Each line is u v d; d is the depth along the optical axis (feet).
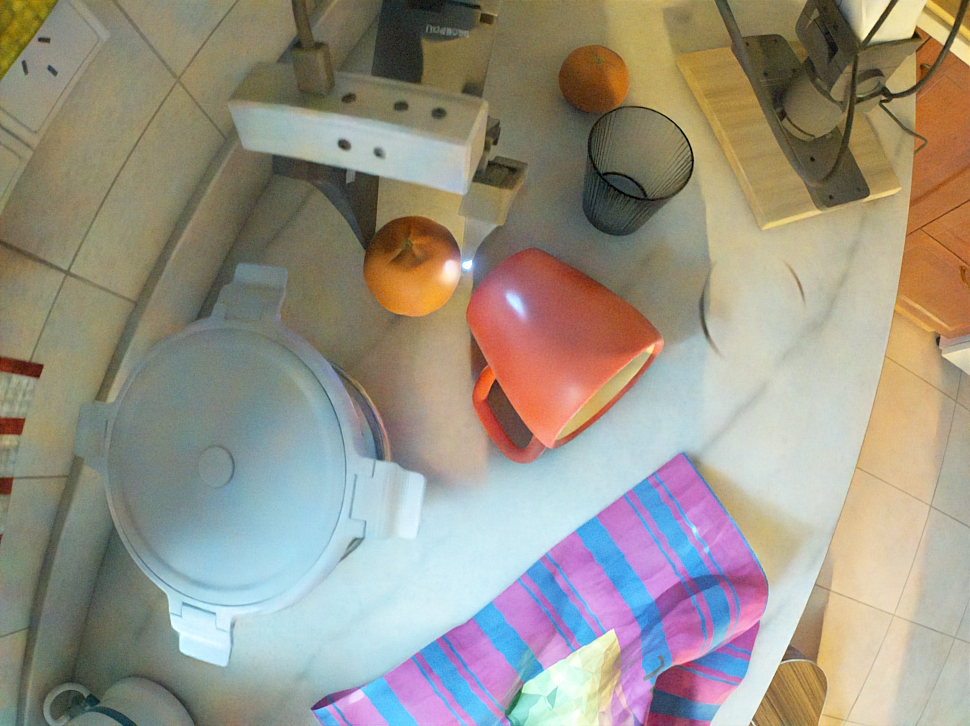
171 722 1.145
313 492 0.801
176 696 1.239
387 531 0.799
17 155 0.584
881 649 3.966
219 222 1.300
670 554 1.263
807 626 4.024
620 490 1.321
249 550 0.788
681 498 1.274
